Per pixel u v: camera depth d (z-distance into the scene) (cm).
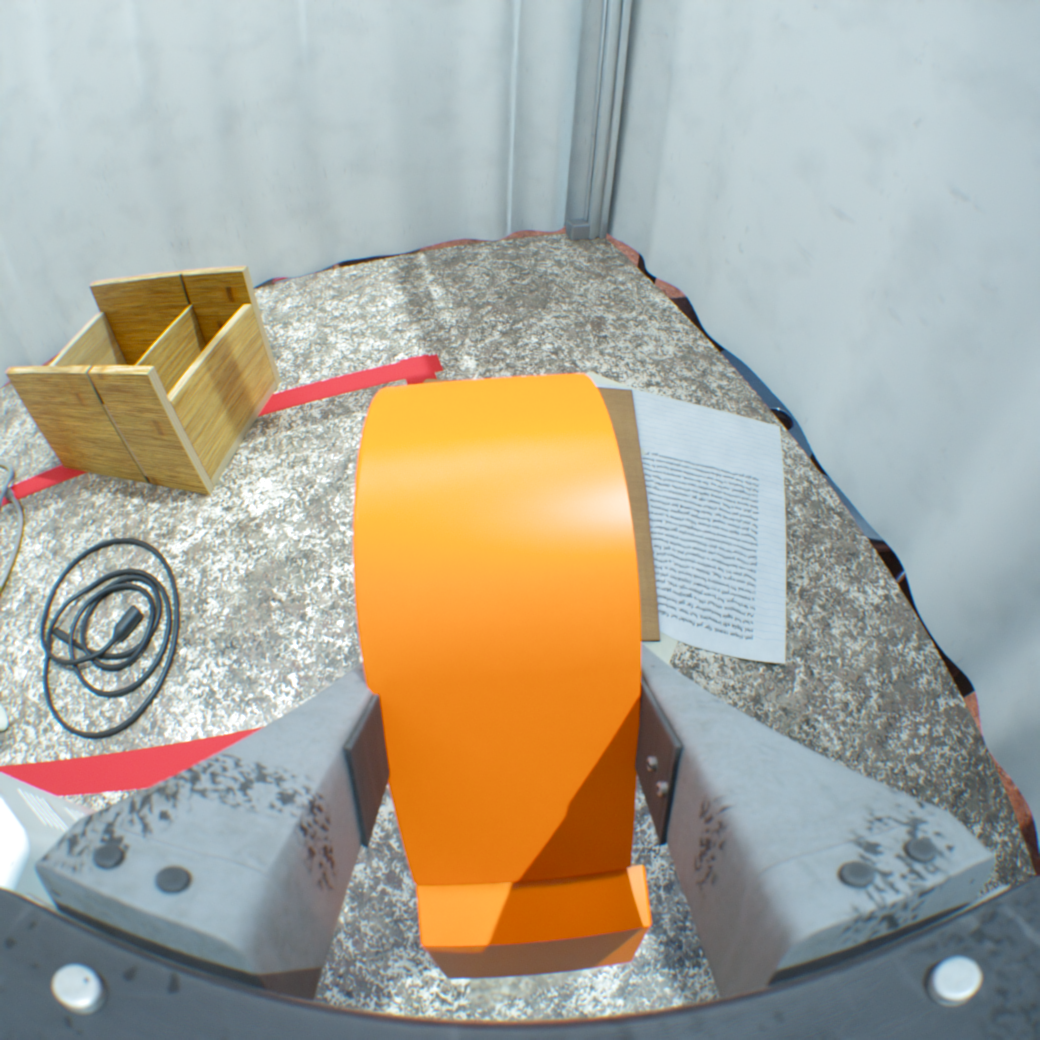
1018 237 22.8
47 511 44.9
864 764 33.1
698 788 7.3
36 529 43.4
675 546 44.9
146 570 41.6
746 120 44.1
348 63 50.6
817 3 28.0
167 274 45.5
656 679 10.9
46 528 43.6
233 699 35.5
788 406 56.4
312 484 48.0
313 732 8.4
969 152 23.2
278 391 55.9
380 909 27.5
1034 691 27.9
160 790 5.9
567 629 10.5
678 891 28.6
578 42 57.0
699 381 58.6
